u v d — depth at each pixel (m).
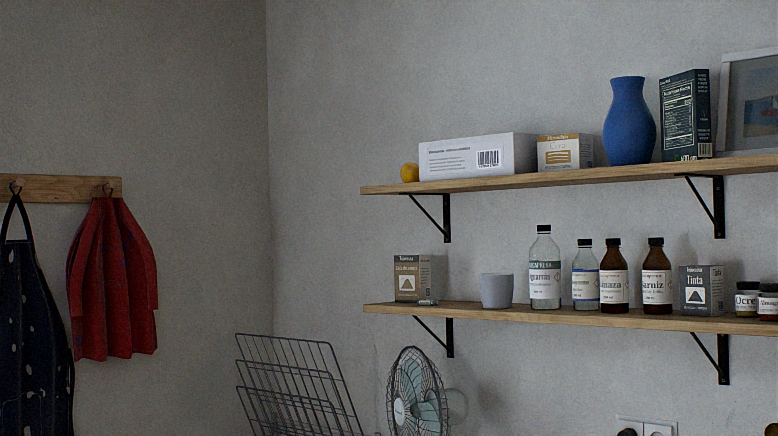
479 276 2.261
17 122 2.523
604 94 2.208
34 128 2.557
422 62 2.630
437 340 2.524
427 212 2.620
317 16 2.954
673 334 2.084
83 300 2.588
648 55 2.124
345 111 2.863
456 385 2.547
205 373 2.931
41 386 2.482
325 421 2.940
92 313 2.582
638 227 2.146
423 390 2.442
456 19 2.538
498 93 2.436
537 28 2.346
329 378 2.711
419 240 2.643
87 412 2.643
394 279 2.528
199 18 2.954
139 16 2.800
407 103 2.673
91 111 2.680
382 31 2.744
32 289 2.475
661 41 2.100
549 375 2.327
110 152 2.720
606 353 2.209
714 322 1.787
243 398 3.033
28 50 2.550
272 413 2.954
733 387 1.984
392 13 2.714
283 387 3.091
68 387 2.547
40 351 2.485
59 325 2.535
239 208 3.044
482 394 2.482
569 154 2.113
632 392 2.159
